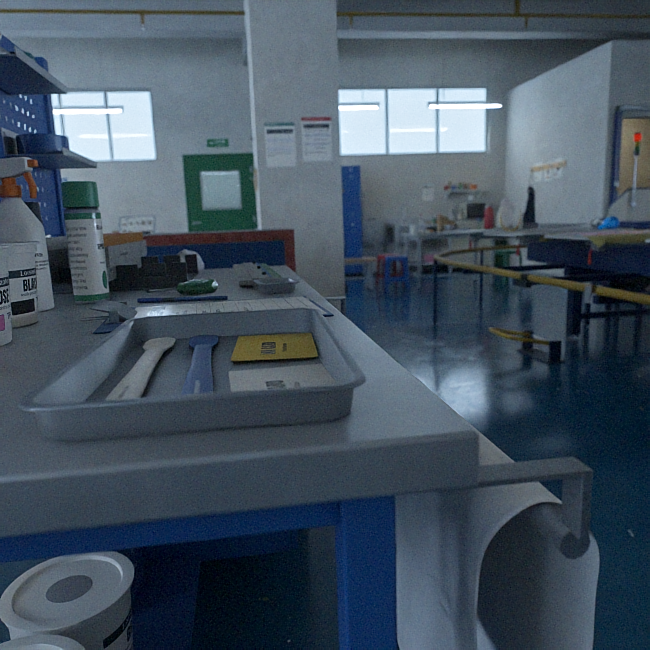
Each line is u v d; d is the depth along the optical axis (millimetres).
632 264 3465
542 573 568
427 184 9952
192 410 379
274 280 1197
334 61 3865
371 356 581
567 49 9868
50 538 382
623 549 1648
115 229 9357
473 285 7832
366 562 408
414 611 616
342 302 1312
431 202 10026
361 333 699
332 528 1822
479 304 6028
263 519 401
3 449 371
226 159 9402
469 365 3712
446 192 9975
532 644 601
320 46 3835
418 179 9918
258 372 518
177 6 7304
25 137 1296
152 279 1288
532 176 9181
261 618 1421
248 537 1420
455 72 9669
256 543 1427
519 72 9823
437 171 9939
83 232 1048
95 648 935
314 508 405
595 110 7487
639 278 4359
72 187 1031
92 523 343
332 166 3993
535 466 406
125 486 341
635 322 4653
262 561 1660
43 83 1246
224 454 350
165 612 1208
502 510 466
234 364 566
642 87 7247
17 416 437
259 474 352
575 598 509
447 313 5697
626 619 1367
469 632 489
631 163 10422
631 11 8150
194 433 386
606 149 7332
